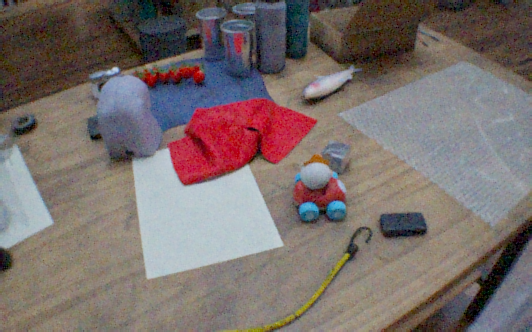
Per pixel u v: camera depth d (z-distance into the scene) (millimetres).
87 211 690
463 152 796
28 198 713
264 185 734
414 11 1009
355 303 553
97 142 838
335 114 899
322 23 1091
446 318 1421
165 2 3028
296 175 718
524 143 818
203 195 717
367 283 577
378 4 920
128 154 792
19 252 618
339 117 890
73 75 2895
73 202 706
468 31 3450
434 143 819
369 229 641
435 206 687
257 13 949
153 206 698
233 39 948
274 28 960
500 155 788
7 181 749
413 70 1055
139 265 605
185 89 988
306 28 1056
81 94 992
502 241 626
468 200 695
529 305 1427
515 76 1048
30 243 633
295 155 795
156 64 997
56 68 3004
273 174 756
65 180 750
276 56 1009
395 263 602
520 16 3876
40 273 588
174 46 2662
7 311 533
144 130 748
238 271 598
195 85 1002
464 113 902
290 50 1083
